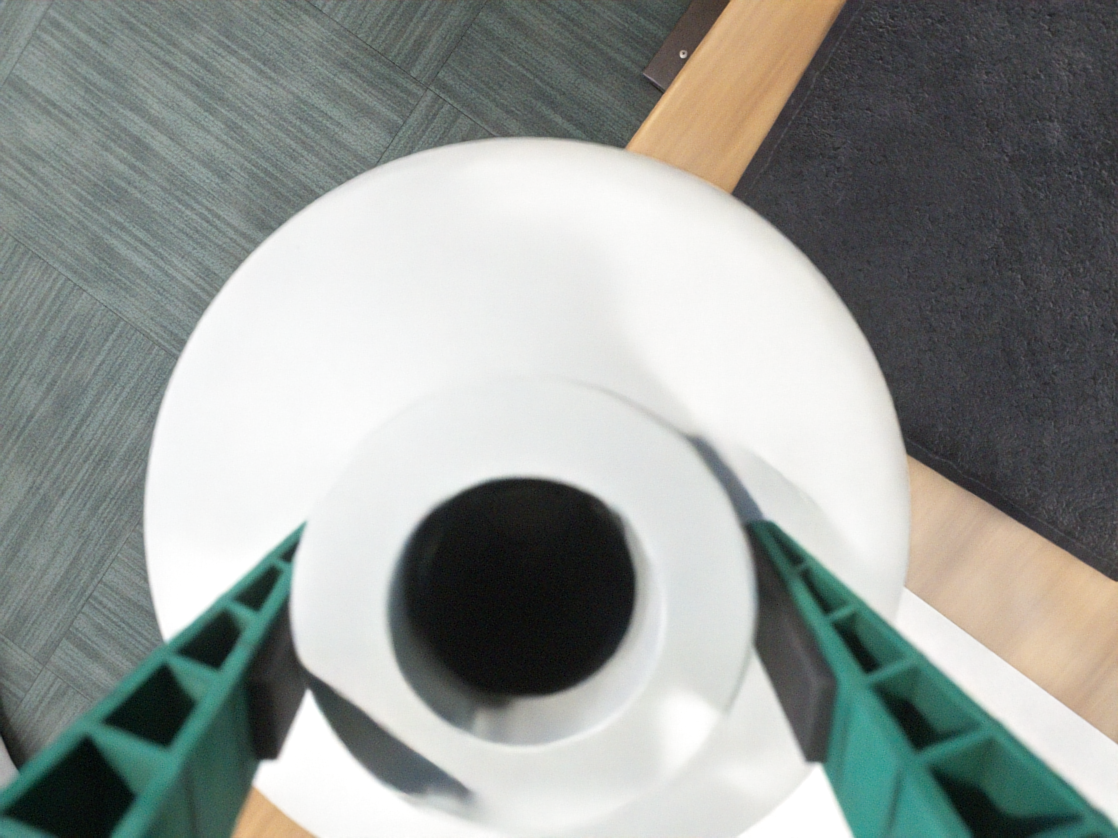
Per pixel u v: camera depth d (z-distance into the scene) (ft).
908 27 1.092
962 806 0.203
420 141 3.567
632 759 0.244
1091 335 1.112
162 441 0.358
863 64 1.101
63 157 3.698
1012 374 1.125
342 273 0.340
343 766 0.347
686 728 0.244
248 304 0.347
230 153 3.637
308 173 3.618
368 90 3.563
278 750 0.236
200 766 0.196
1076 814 0.176
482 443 0.239
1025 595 1.166
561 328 0.330
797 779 0.367
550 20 3.476
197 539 0.346
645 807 0.350
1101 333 1.110
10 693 3.977
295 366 0.338
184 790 0.187
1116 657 1.164
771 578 0.285
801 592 0.271
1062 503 1.136
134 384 3.774
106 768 0.198
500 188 0.343
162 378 3.761
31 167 3.714
